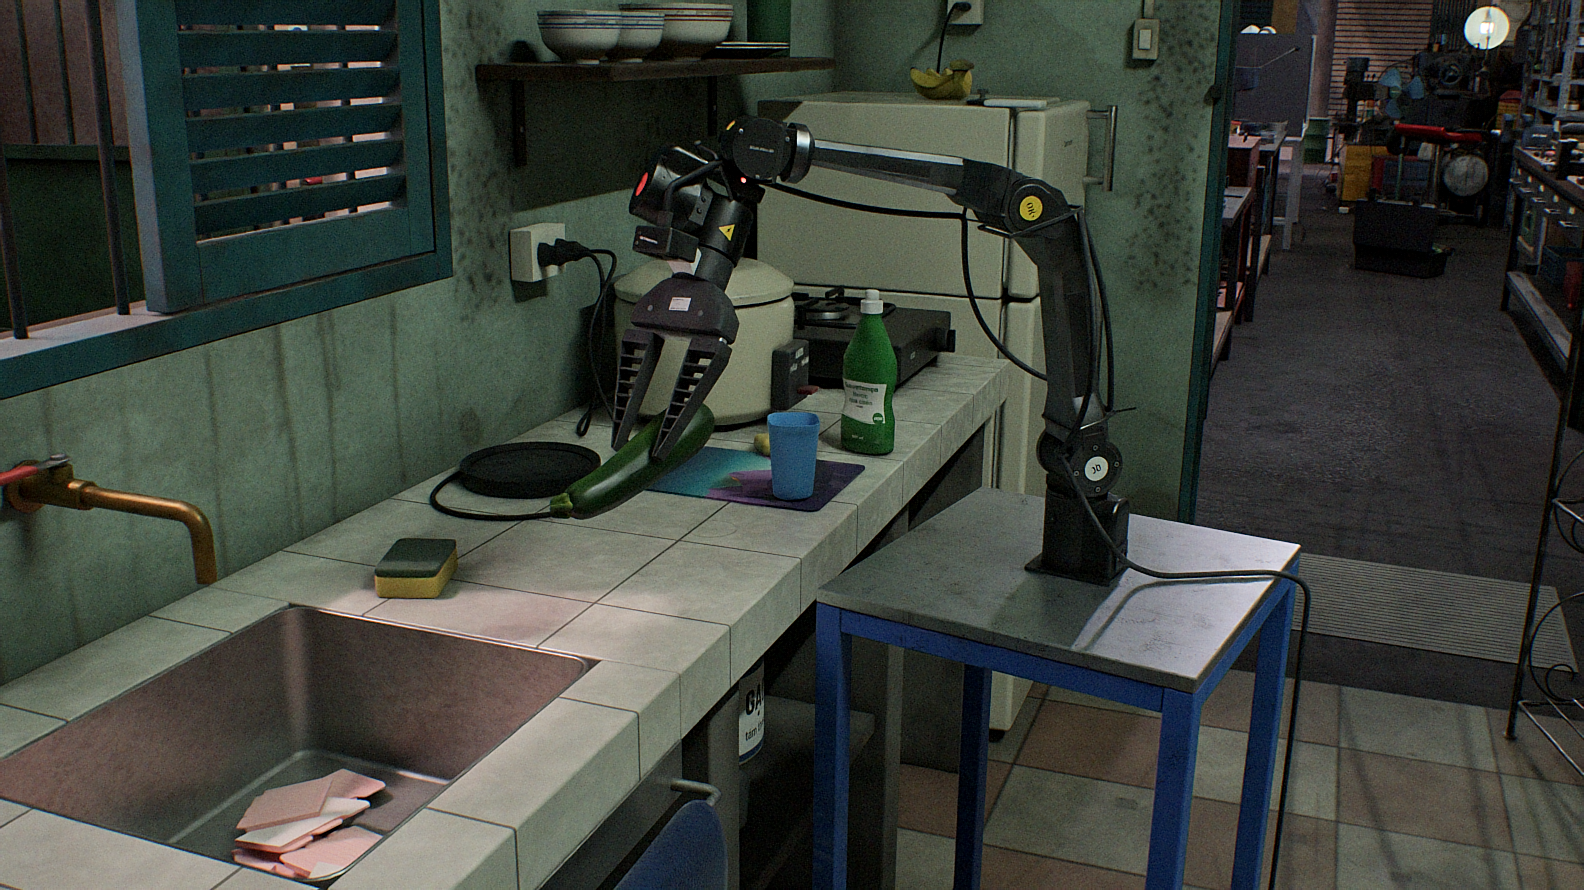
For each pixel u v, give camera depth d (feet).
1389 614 11.346
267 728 4.643
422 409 5.945
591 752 3.752
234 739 4.497
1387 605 11.527
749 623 4.733
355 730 4.733
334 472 5.440
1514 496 14.380
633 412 4.257
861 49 10.167
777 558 5.154
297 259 5.110
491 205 6.269
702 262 4.240
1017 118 8.104
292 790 4.483
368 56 5.451
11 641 4.102
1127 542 4.964
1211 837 8.179
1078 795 8.631
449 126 5.904
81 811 3.925
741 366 6.618
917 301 8.586
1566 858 7.954
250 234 4.922
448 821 3.411
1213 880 7.756
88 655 4.275
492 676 4.465
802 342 6.880
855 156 4.351
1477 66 39.919
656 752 4.126
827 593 4.797
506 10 6.207
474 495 5.808
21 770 3.715
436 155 5.830
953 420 7.157
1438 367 20.066
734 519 5.560
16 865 3.185
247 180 4.906
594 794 3.771
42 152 12.553
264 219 5.016
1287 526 13.431
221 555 4.902
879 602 4.702
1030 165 8.137
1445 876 7.788
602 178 7.199
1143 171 9.694
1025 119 8.080
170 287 4.548
